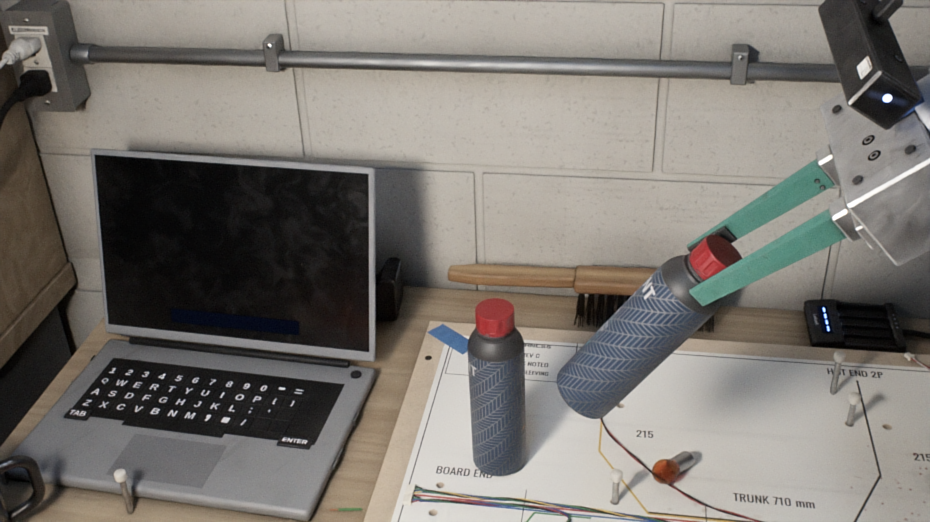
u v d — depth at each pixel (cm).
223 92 120.5
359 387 109.4
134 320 116.7
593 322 120.0
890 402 103.6
